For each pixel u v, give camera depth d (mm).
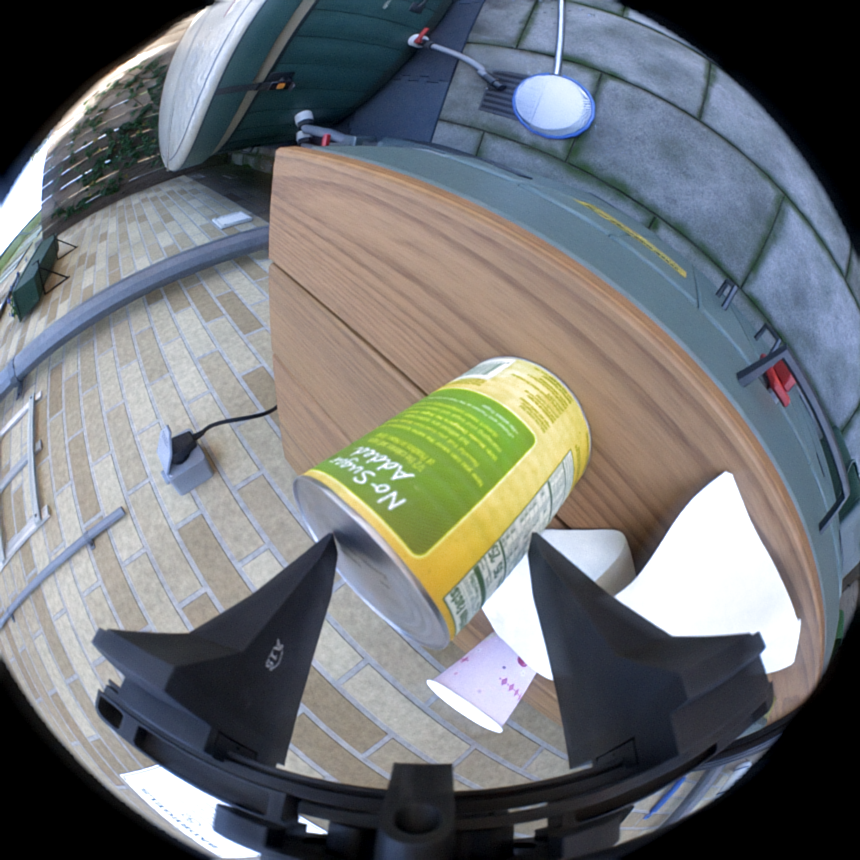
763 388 145
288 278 257
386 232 159
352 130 1051
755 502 83
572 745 55
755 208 329
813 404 75
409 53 604
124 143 870
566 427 124
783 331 436
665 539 103
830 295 213
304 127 834
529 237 119
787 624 51
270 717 58
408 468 94
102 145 702
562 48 361
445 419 111
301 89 633
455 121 795
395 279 173
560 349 129
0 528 202
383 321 197
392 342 201
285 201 203
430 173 166
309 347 281
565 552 178
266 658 62
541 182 324
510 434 110
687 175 445
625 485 133
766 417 110
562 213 194
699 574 103
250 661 56
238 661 52
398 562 78
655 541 131
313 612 88
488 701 209
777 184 197
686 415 99
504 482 100
